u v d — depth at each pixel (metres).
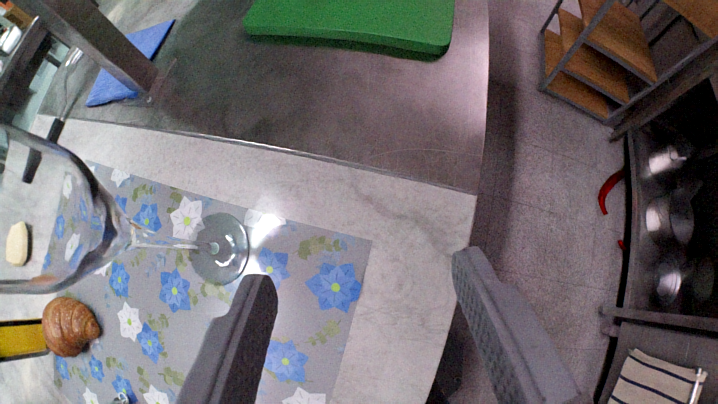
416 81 0.280
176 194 0.273
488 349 0.072
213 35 0.322
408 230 0.250
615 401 0.597
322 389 0.224
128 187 0.282
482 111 0.269
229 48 0.312
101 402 0.225
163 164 0.285
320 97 0.284
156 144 0.292
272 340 0.237
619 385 0.621
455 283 0.107
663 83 0.758
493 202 1.138
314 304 0.241
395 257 0.246
